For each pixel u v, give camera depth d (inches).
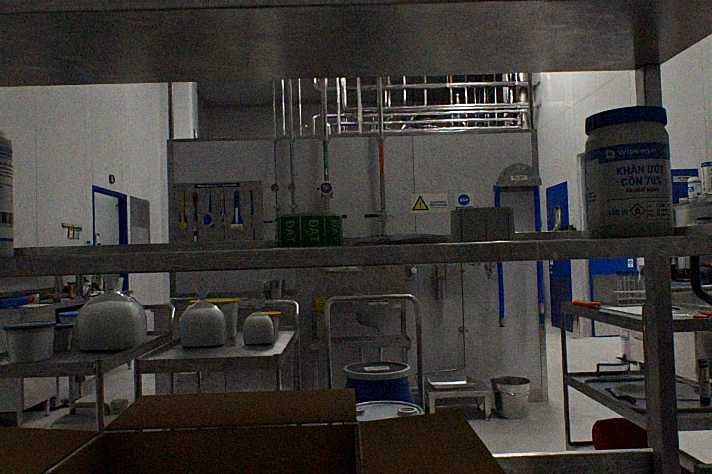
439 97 489.55
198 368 74.40
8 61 32.82
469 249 26.55
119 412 86.82
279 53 32.89
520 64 36.14
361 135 177.23
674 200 195.30
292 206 172.81
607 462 37.34
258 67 35.17
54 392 177.67
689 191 184.02
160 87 356.01
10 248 33.15
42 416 176.46
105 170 273.69
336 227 33.13
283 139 176.90
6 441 21.72
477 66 36.27
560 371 218.51
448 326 175.66
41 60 32.82
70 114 240.01
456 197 176.96
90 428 83.23
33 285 207.58
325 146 172.44
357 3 26.88
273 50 32.39
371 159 177.06
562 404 171.68
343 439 23.70
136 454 23.56
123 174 296.00
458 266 176.32
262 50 32.33
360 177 176.82
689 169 195.73
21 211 201.32
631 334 207.93
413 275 169.40
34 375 74.07
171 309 106.98
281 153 176.73
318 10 27.33
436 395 156.47
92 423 83.51
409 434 21.30
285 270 175.52
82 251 37.12
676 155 213.93
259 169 176.46
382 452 19.70
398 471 17.84
